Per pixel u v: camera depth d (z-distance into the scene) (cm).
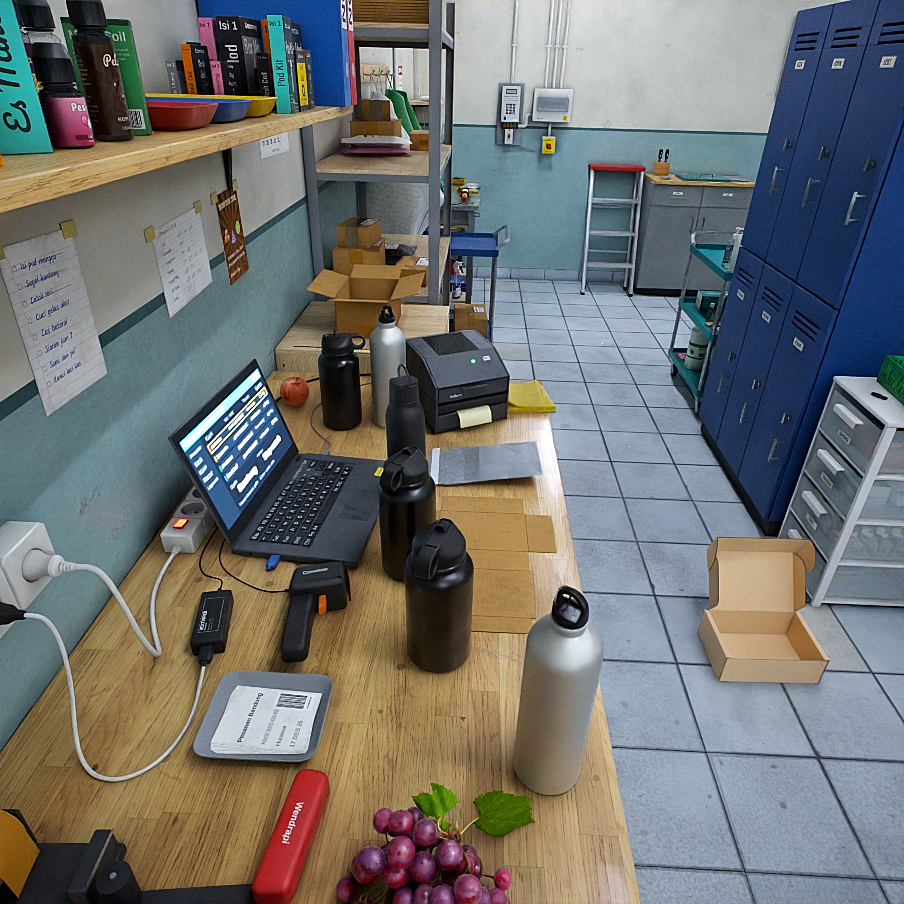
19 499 78.0
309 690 84.1
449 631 83.0
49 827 68.7
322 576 94.5
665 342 438.3
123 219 98.3
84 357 89.6
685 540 250.3
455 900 58.1
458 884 57.4
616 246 548.1
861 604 218.9
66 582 87.9
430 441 142.7
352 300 171.4
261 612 96.6
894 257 196.8
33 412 79.8
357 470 128.4
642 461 301.3
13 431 76.5
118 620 94.5
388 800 72.1
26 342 77.9
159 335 111.0
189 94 98.4
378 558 107.9
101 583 96.4
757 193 266.9
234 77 104.7
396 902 59.6
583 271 524.6
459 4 465.2
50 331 82.2
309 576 94.4
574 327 460.3
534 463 128.6
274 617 95.8
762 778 165.5
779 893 142.1
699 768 167.5
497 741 78.8
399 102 327.8
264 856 63.5
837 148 208.3
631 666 196.0
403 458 94.9
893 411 189.4
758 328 260.8
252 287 156.2
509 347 423.5
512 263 559.1
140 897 62.2
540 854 67.5
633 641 204.8
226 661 88.5
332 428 145.7
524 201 532.5
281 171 175.2
